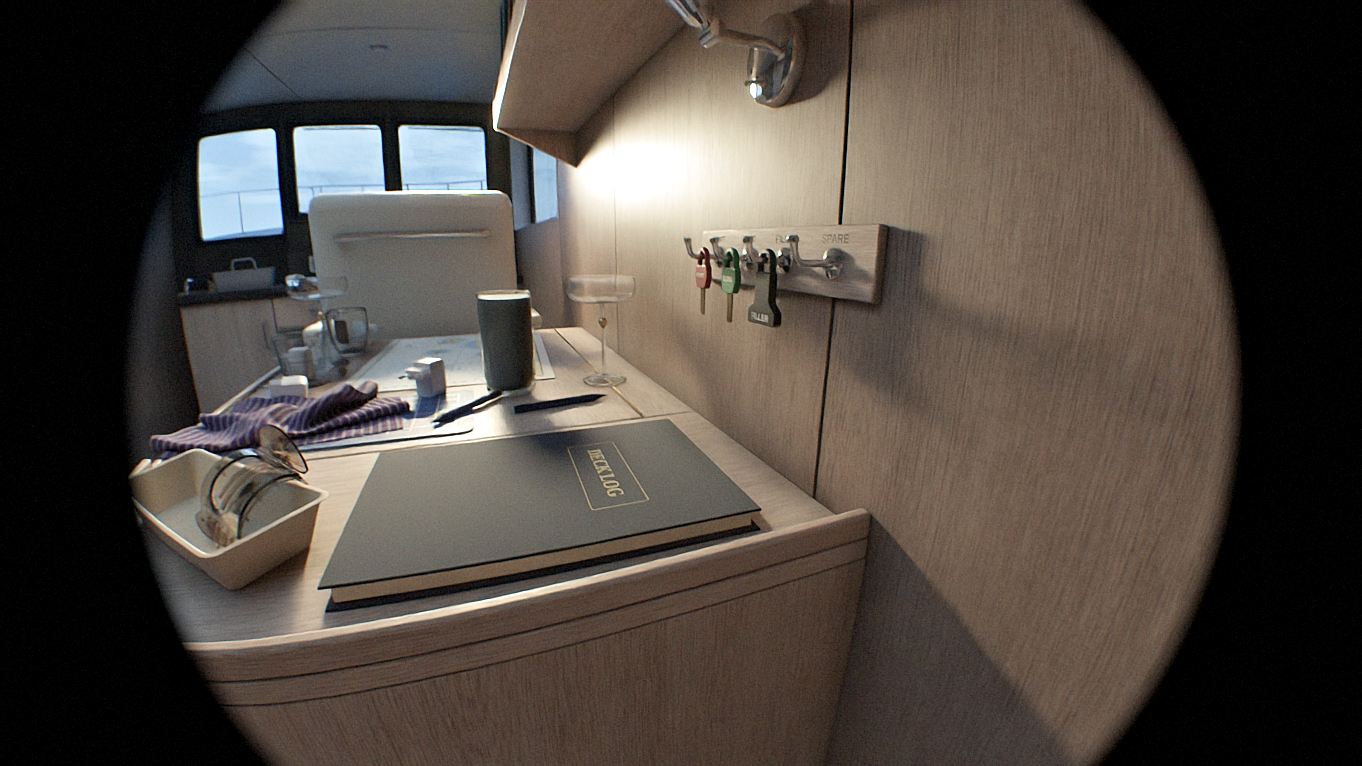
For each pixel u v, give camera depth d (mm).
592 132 993
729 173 500
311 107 2393
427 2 1470
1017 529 252
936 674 310
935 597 309
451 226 1149
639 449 471
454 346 1022
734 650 339
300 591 286
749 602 331
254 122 2285
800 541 334
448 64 2084
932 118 272
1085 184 200
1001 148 236
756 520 388
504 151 2874
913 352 310
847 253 345
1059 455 228
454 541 319
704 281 513
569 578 316
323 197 1027
